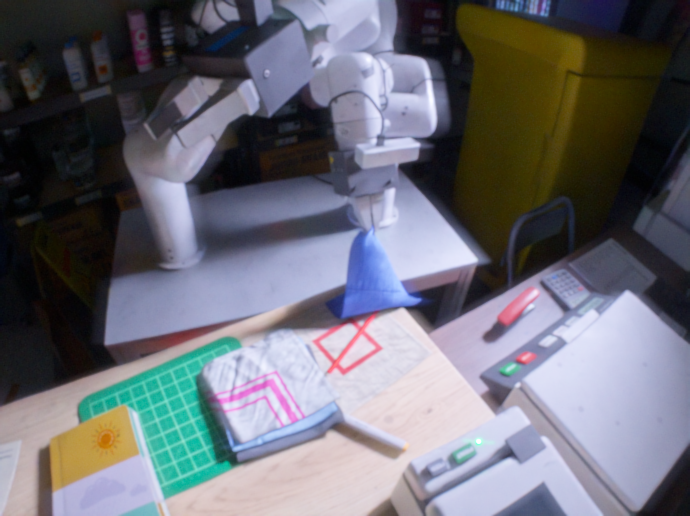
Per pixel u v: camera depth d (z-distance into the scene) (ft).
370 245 2.154
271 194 3.497
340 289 2.454
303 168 6.792
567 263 3.393
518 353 2.273
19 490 1.390
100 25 4.863
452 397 1.900
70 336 4.034
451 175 8.290
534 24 3.945
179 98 1.026
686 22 7.110
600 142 4.699
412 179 8.385
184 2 5.317
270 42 0.950
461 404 1.868
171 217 2.531
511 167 5.253
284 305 2.549
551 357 1.990
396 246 3.000
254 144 5.954
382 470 1.621
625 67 3.990
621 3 7.526
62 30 4.612
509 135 5.087
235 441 1.648
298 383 1.913
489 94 5.220
